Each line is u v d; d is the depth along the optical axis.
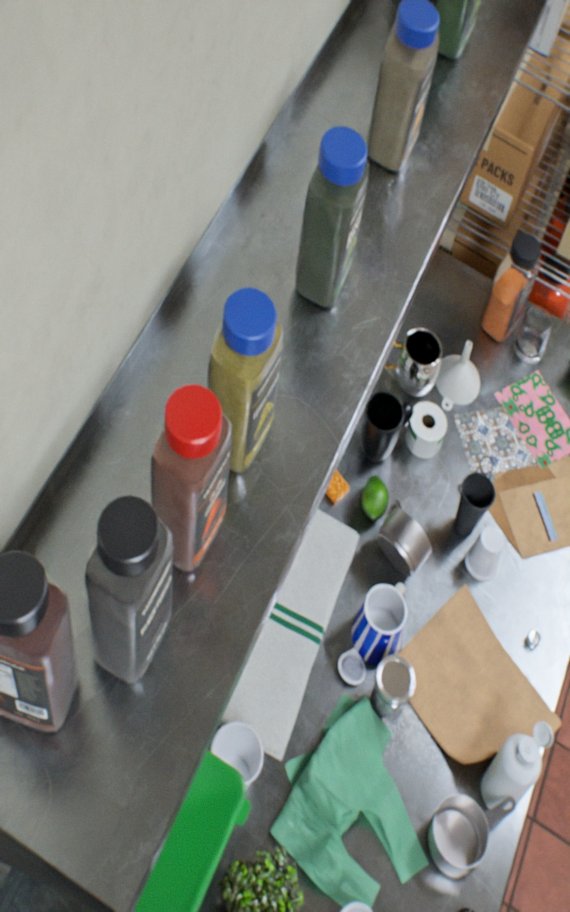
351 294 1.450
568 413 2.177
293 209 1.511
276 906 1.513
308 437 1.324
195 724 1.124
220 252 1.451
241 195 1.501
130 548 0.982
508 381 2.194
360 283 1.462
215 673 1.155
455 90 1.691
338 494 1.980
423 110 1.558
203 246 1.419
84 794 1.072
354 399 1.364
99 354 1.210
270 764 1.727
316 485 1.292
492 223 2.370
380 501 1.937
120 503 1.003
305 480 1.293
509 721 1.820
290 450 1.311
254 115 1.439
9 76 0.821
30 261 0.965
